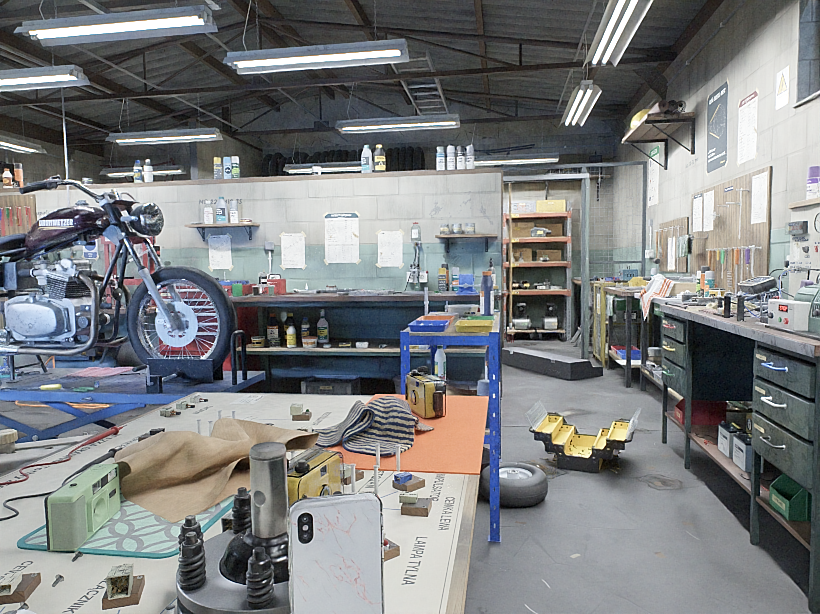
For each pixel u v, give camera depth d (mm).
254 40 6866
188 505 777
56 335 3081
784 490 2181
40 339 3112
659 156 5943
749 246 3568
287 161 8687
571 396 4850
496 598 1944
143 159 9618
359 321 4980
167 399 2783
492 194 4724
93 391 2872
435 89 7773
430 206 4812
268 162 8722
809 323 1992
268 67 4135
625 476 3029
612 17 3390
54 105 7771
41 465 961
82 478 713
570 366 5458
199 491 823
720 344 3059
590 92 4858
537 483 2662
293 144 9209
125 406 2921
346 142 9070
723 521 2491
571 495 2793
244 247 5099
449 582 590
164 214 5197
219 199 4996
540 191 8635
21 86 4462
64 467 951
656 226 6073
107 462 973
